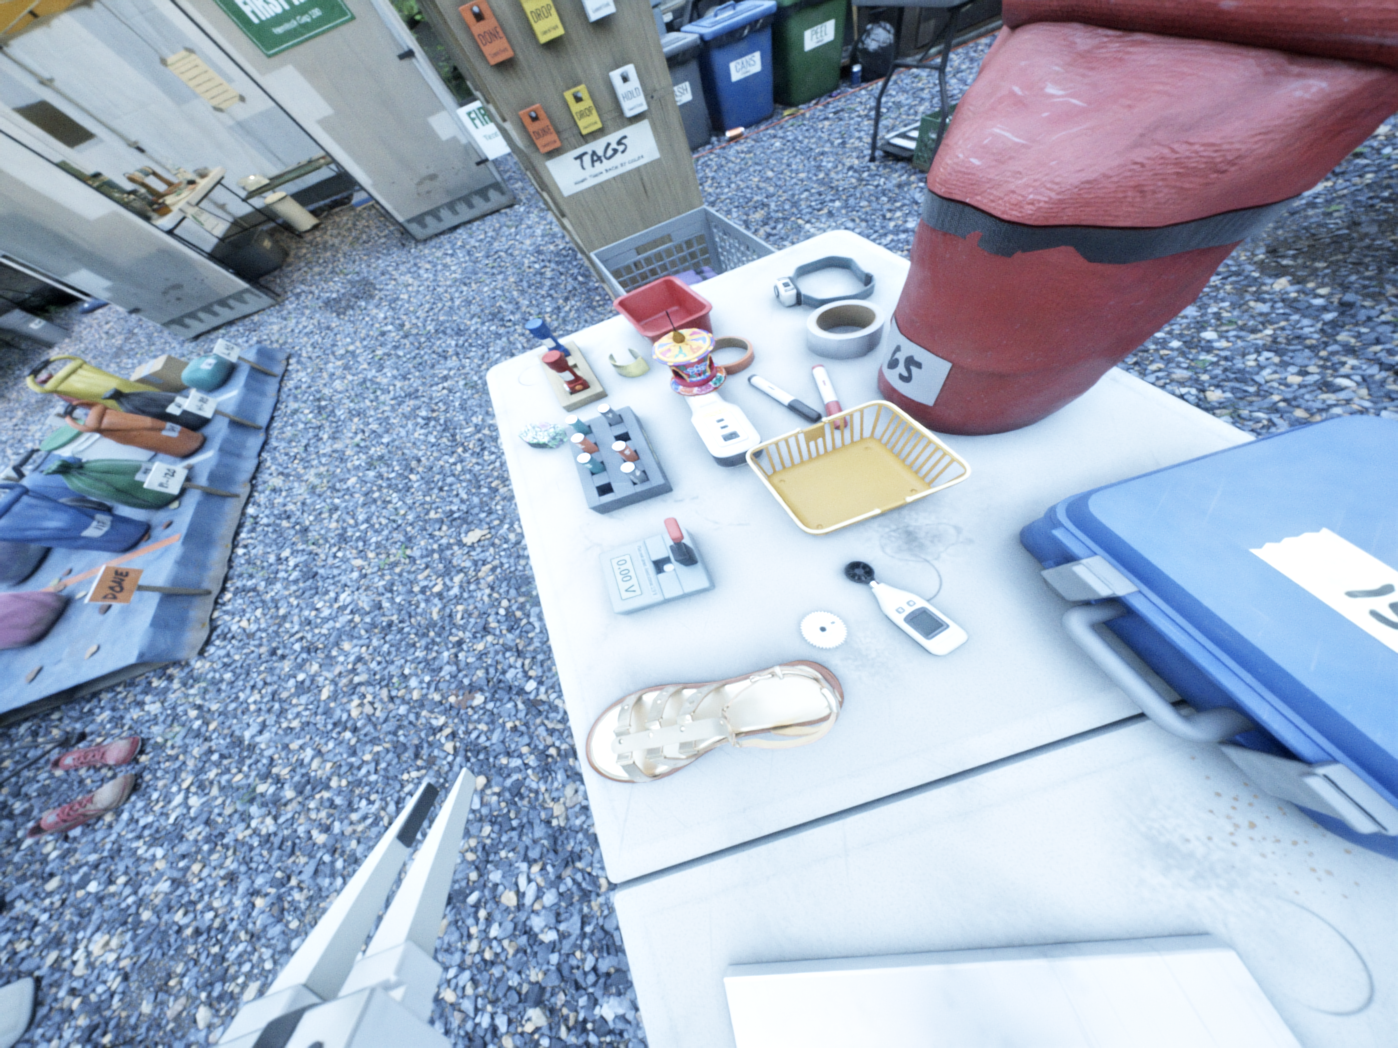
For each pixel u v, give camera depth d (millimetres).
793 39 2590
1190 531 271
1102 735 316
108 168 3734
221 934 1006
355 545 1623
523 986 824
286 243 4396
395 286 2971
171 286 3048
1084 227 238
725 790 353
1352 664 220
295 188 4767
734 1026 272
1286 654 229
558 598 494
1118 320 295
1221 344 1186
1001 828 301
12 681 1482
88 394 2146
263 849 1086
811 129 2678
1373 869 253
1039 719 328
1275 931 250
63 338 4510
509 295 2468
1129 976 245
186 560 1666
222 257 3697
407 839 209
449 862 191
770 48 2595
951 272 316
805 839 324
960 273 308
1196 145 194
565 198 1187
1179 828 281
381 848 201
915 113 2434
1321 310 1174
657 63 992
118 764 1311
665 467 562
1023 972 255
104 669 1402
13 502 1522
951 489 447
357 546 1624
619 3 889
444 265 2964
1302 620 234
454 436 1847
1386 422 278
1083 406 461
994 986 255
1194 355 1188
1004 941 273
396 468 1821
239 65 2262
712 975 297
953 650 357
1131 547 277
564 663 449
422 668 1263
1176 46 200
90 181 2877
